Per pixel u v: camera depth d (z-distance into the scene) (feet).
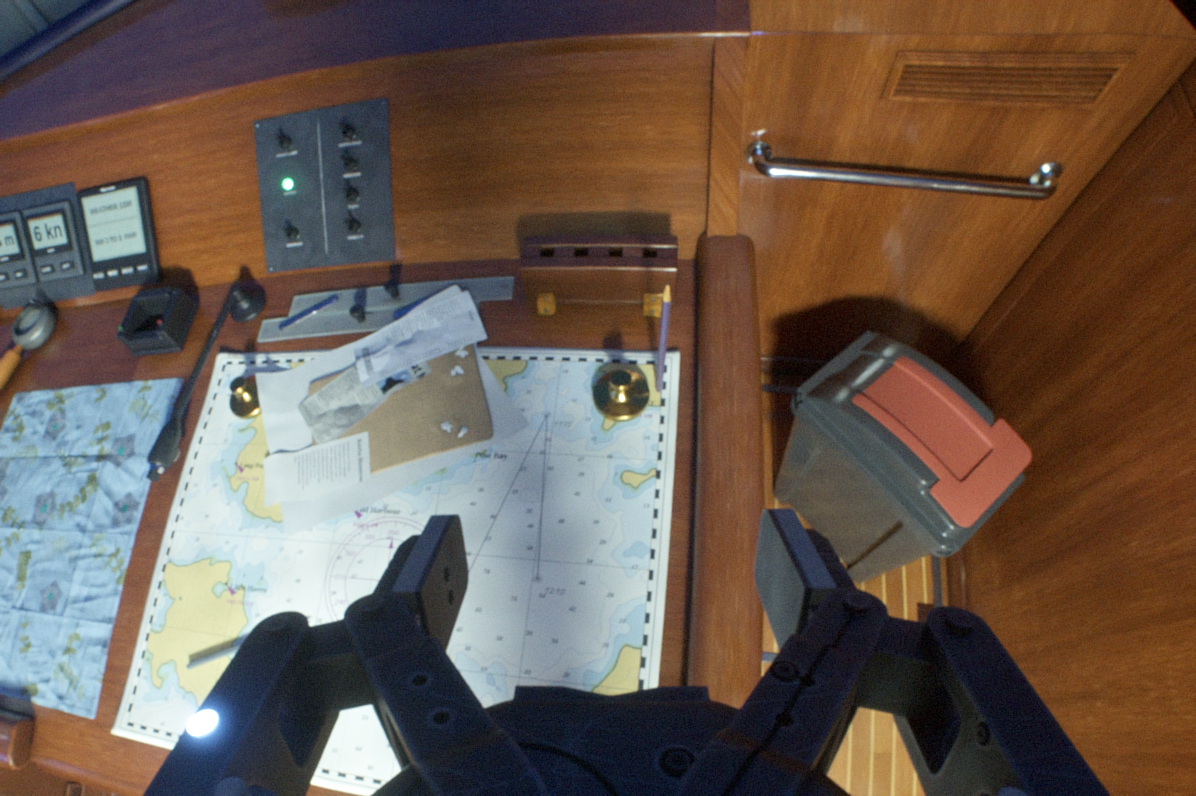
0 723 1.988
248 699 0.309
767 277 4.114
